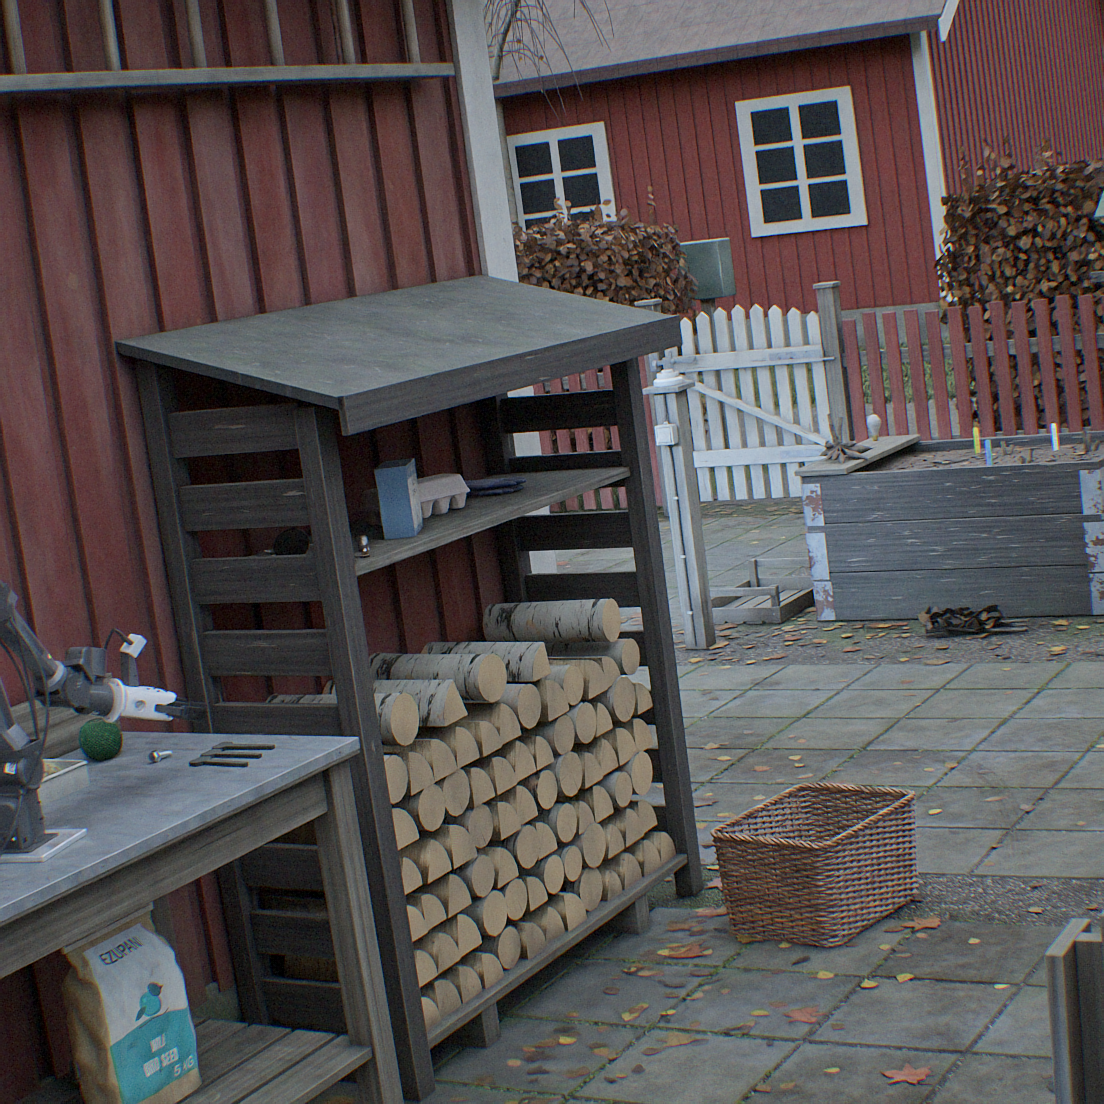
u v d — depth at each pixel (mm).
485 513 4644
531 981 4828
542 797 4745
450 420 5233
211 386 4423
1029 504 7816
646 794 6244
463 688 4571
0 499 3907
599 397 5146
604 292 12480
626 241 12319
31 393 3961
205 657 4283
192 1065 3753
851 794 5145
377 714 4264
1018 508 7841
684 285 12776
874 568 8182
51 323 4012
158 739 3999
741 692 7350
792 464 11200
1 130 3903
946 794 5831
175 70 4195
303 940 4310
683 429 8009
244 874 4353
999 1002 4319
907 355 10740
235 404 4488
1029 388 10429
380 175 4990
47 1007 3929
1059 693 6736
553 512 12202
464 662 4579
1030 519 7824
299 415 4018
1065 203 10854
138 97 4243
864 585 8221
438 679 4604
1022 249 11166
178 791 3585
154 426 4205
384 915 4163
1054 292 10889
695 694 7410
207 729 4296
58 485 4043
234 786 3572
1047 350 10343
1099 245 10720
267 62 4643
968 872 5164
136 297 4224
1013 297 11031
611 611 5045
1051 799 5642
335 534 4046
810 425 11103
